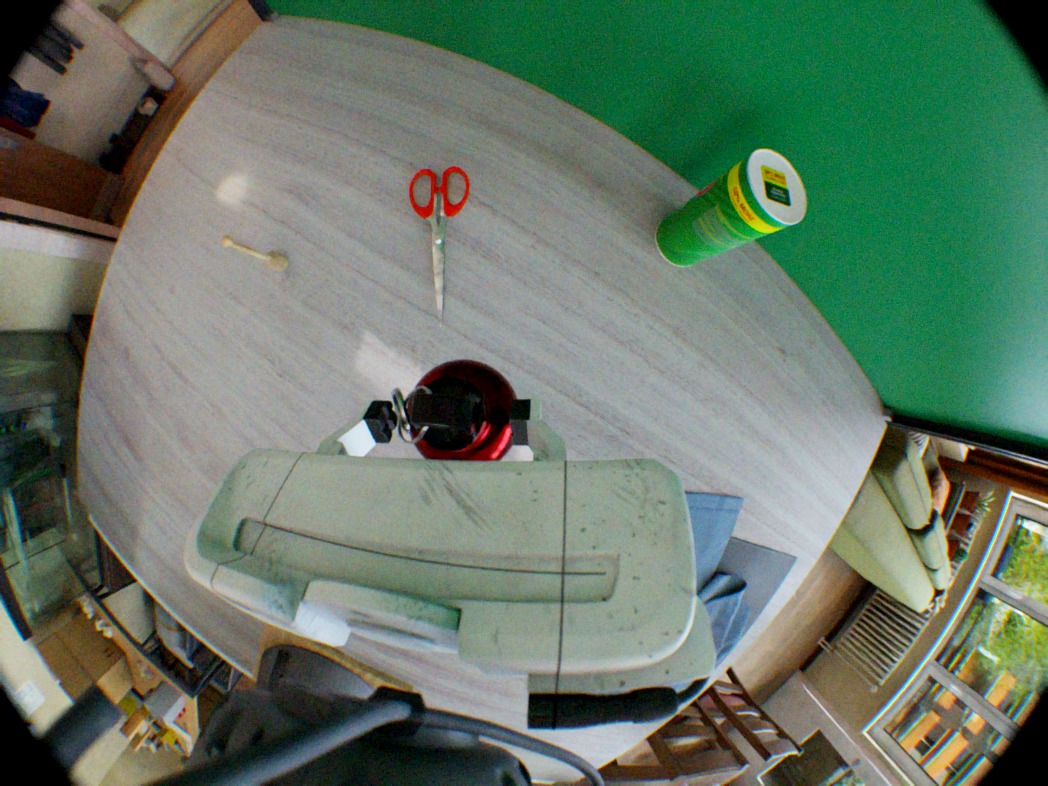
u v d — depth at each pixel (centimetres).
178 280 32.5
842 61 10.3
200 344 33.9
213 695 118.0
